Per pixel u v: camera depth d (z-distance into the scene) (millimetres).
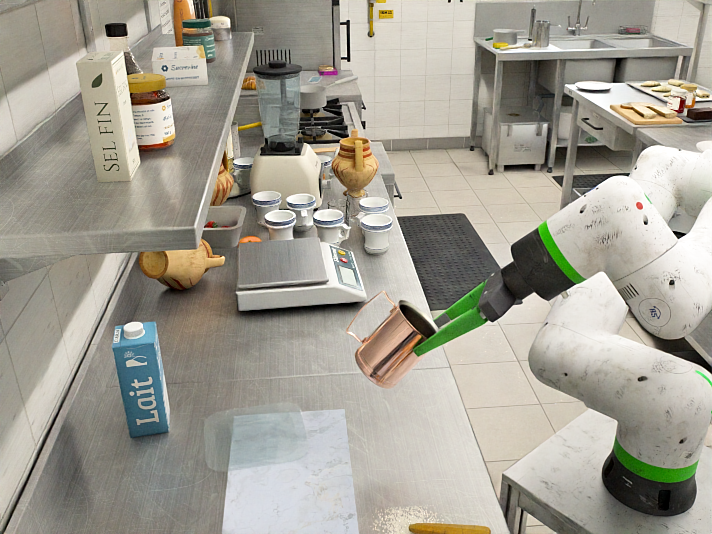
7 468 968
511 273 1031
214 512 1083
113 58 903
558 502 1195
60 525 1063
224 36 2041
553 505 1189
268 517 1071
